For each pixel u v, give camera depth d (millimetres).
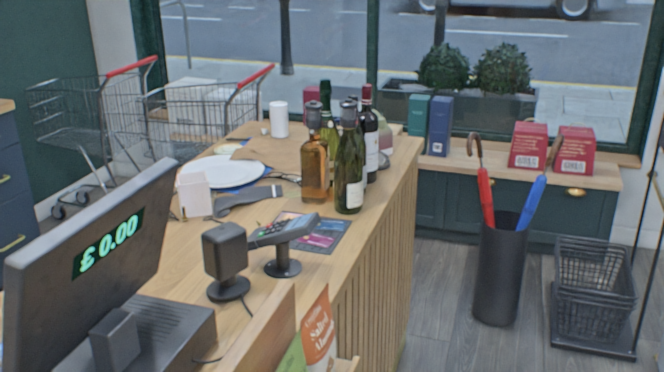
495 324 2710
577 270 3133
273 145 2176
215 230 1283
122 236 947
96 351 976
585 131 3050
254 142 2188
